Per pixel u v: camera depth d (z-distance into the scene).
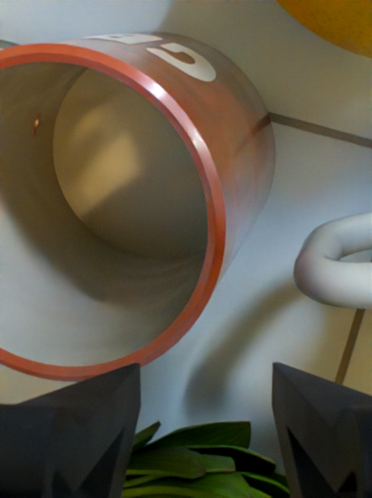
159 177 0.312
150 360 0.229
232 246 0.233
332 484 0.156
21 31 0.317
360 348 0.317
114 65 0.214
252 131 0.268
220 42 0.304
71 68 0.290
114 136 0.312
